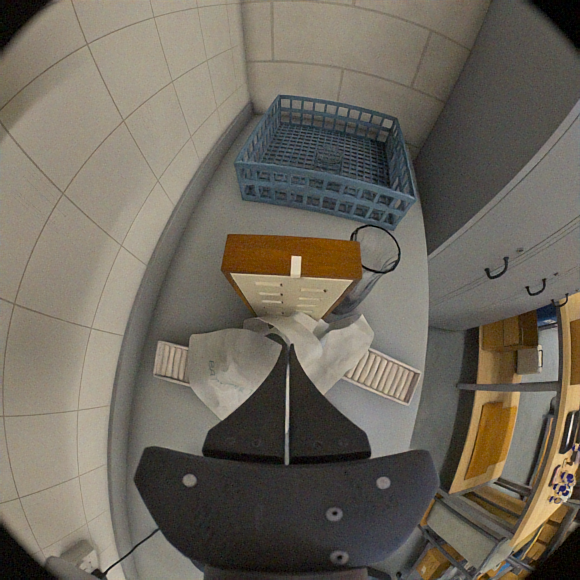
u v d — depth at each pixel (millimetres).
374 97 502
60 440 148
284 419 102
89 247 227
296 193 508
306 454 78
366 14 233
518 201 259
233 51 360
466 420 1078
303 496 55
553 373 1111
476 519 394
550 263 341
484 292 650
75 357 214
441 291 751
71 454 160
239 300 427
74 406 198
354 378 361
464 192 391
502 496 511
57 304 180
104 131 179
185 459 66
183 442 329
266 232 478
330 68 440
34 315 140
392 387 355
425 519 753
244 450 79
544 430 894
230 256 182
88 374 240
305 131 617
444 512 650
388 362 372
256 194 479
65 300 194
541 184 191
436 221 527
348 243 189
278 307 307
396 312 425
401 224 499
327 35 330
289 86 530
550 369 1133
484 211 331
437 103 431
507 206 286
